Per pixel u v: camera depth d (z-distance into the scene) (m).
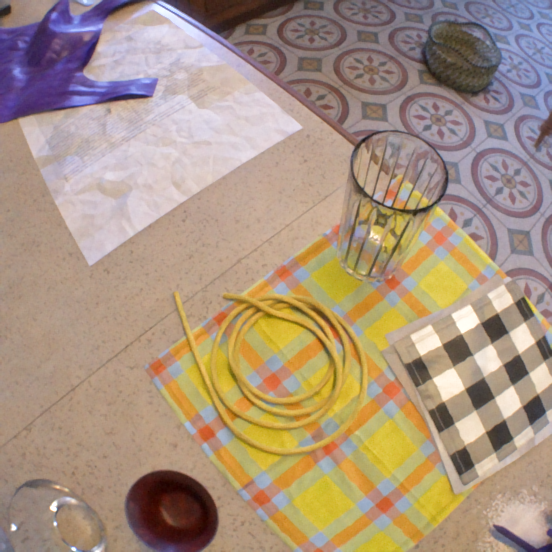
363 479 0.359
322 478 0.360
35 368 0.400
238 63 0.573
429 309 0.423
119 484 0.356
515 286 0.427
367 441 0.373
